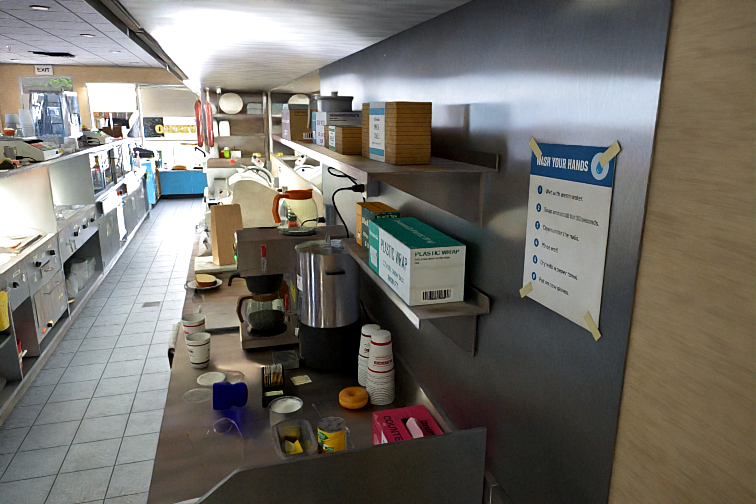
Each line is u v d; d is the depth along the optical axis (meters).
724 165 0.599
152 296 5.469
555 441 0.949
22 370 3.500
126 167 7.577
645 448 0.744
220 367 1.960
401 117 1.121
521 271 1.023
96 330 4.608
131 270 6.362
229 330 2.289
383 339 1.674
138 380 3.755
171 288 5.722
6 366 3.332
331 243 1.942
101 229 5.751
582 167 0.826
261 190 4.201
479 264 1.193
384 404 1.714
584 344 0.853
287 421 1.505
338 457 1.075
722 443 0.624
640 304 0.736
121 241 6.888
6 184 4.067
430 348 1.527
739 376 0.598
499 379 1.137
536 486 1.021
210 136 5.250
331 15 1.339
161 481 1.353
